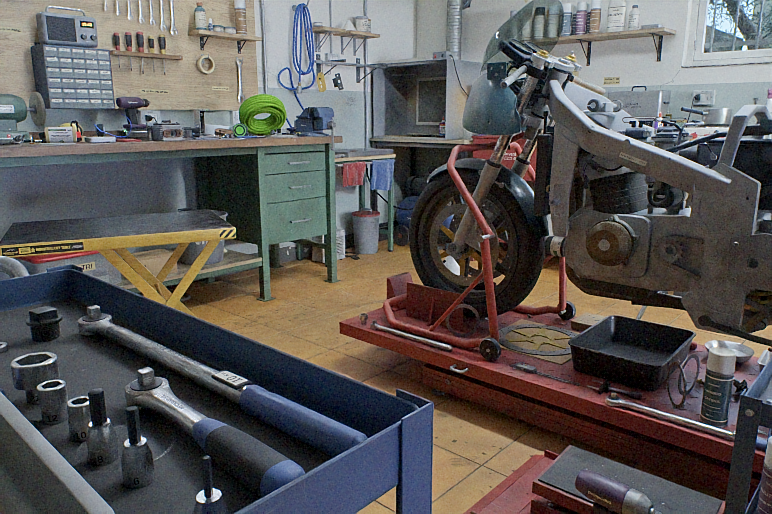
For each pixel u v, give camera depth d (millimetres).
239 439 377
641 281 1867
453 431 1992
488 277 2006
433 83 4750
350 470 340
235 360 528
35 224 2162
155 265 2956
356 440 379
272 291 3598
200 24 3439
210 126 3368
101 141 2660
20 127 2959
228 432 386
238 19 3627
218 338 541
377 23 4657
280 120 3392
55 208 3133
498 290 2270
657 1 3755
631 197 1870
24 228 2088
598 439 1840
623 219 1848
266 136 3345
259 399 436
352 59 4520
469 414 2105
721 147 1650
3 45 2830
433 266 2494
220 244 3226
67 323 654
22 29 2877
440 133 4685
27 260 2562
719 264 1640
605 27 3991
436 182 2369
